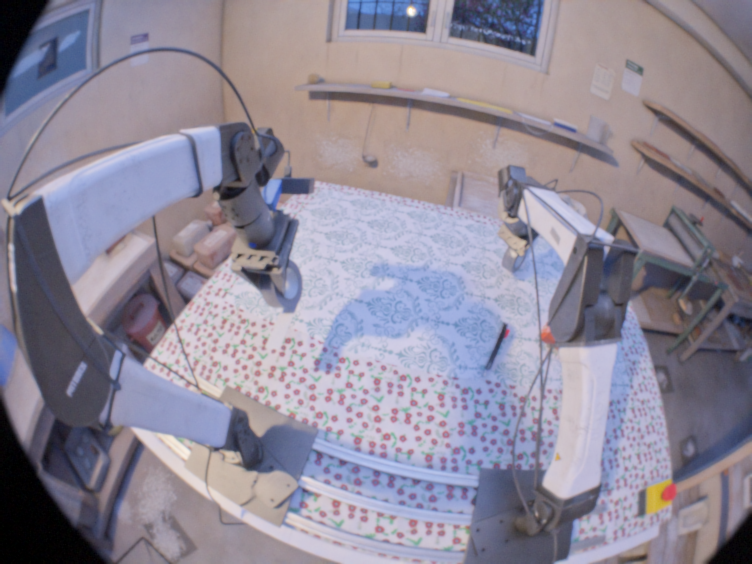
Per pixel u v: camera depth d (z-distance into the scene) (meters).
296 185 0.403
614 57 1.051
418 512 0.287
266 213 0.334
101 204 0.090
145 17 0.661
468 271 0.759
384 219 0.914
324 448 0.357
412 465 0.368
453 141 1.668
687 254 1.193
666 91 1.015
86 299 0.540
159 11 0.735
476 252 0.833
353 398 0.456
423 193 1.932
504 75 1.347
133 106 0.932
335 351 0.530
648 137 1.251
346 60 1.472
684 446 0.843
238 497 0.245
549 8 1.063
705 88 0.829
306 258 0.728
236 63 1.545
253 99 1.720
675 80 0.935
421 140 1.710
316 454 0.360
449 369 0.524
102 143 0.788
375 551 0.226
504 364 0.541
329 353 0.524
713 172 1.125
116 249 0.782
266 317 0.563
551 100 1.355
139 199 0.127
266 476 0.284
